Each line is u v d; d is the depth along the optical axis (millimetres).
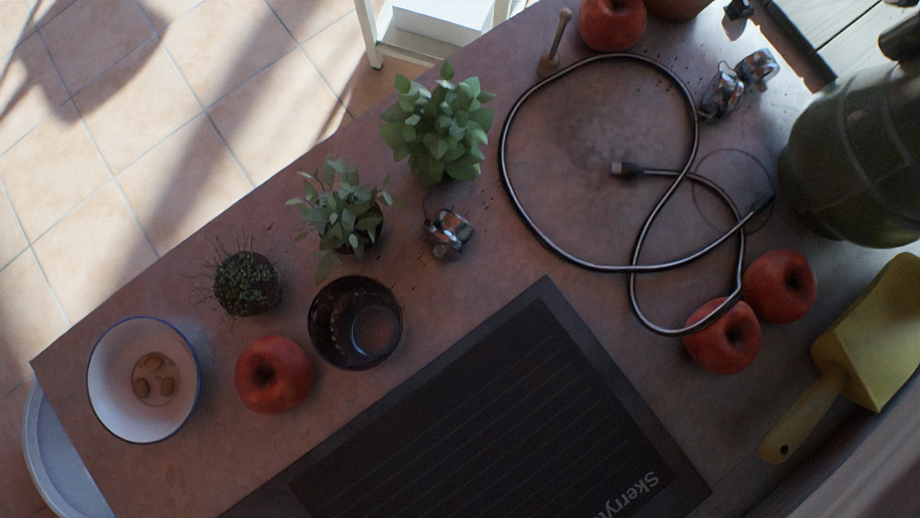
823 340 515
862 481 107
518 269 573
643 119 597
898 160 411
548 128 596
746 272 544
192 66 1580
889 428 116
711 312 506
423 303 568
